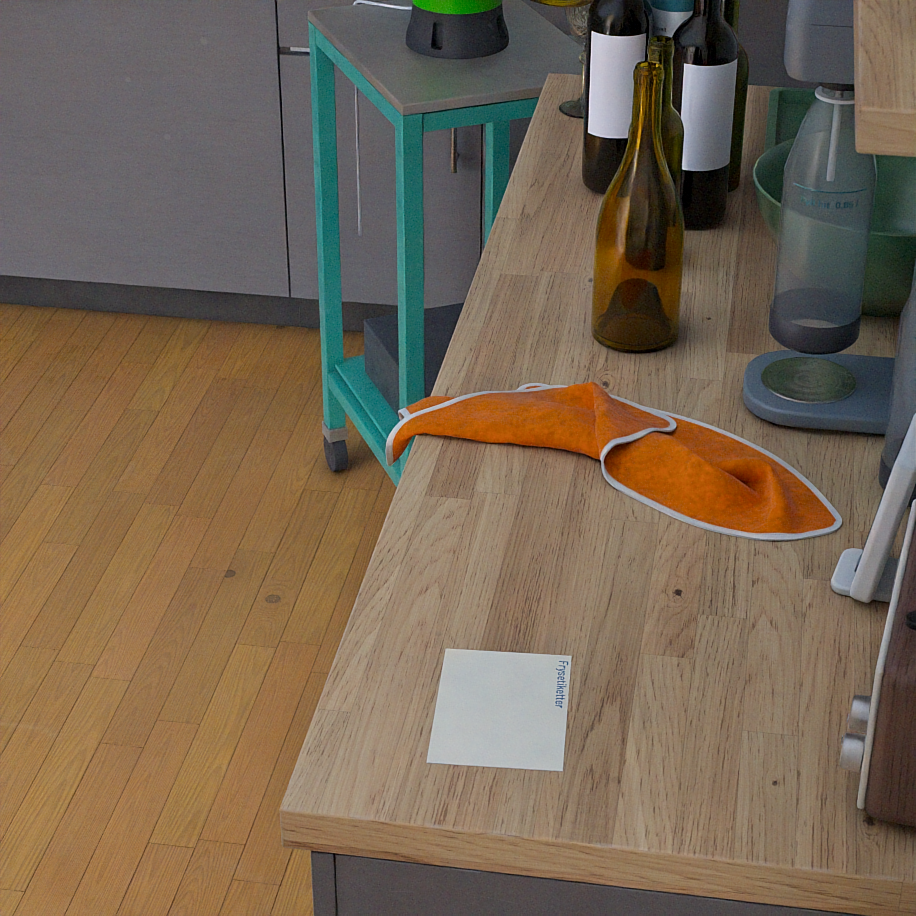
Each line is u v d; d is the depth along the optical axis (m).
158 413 3.690
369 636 1.579
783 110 2.550
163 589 3.199
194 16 3.609
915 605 1.377
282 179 3.750
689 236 2.231
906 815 1.369
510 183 2.359
